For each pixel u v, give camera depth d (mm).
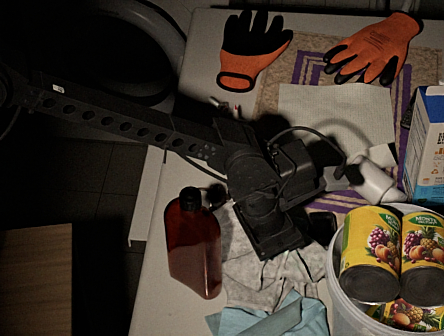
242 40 1715
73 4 2251
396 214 1183
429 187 1345
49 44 2373
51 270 1334
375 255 1048
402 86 1636
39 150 2681
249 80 1615
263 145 1181
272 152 1182
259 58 1666
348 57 1675
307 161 1154
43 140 2714
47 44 2384
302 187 1174
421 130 1303
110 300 2248
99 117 1005
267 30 1792
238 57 1670
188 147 1079
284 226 1231
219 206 1418
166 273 1332
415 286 1073
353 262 1048
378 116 1575
